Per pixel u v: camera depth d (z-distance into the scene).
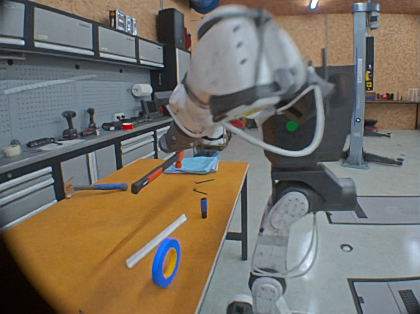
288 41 0.311
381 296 1.324
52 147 1.557
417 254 1.667
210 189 1.262
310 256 1.789
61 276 0.595
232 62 0.268
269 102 0.274
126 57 2.553
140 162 1.747
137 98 3.196
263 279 0.773
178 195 1.191
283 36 0.308
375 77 7.271
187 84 0.334
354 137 3.883
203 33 0.287
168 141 0.634
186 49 3.740
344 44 7.322
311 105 0.492
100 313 0.492
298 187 0.747
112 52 2.293
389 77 7.188
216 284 1.526
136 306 0.530
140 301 0.547
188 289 0.598
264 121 0.697
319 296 1.390
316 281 1.522
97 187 1.164
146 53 2.918
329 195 0.725
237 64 0.267
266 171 3.773
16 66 1.519
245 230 1.732
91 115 2.191
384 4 6.182
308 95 0.494
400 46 7.003
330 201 0.727
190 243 0.804
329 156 0.690
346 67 0.639
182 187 1.291
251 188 3.131
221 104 0.278
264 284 0.767
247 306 1.128
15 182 1.168
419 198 2.615
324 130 0.669
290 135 0.672
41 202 1.349
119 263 0.685
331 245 1.909
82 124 2.210
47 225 0.856
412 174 3.402
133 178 1.422
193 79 0.300
